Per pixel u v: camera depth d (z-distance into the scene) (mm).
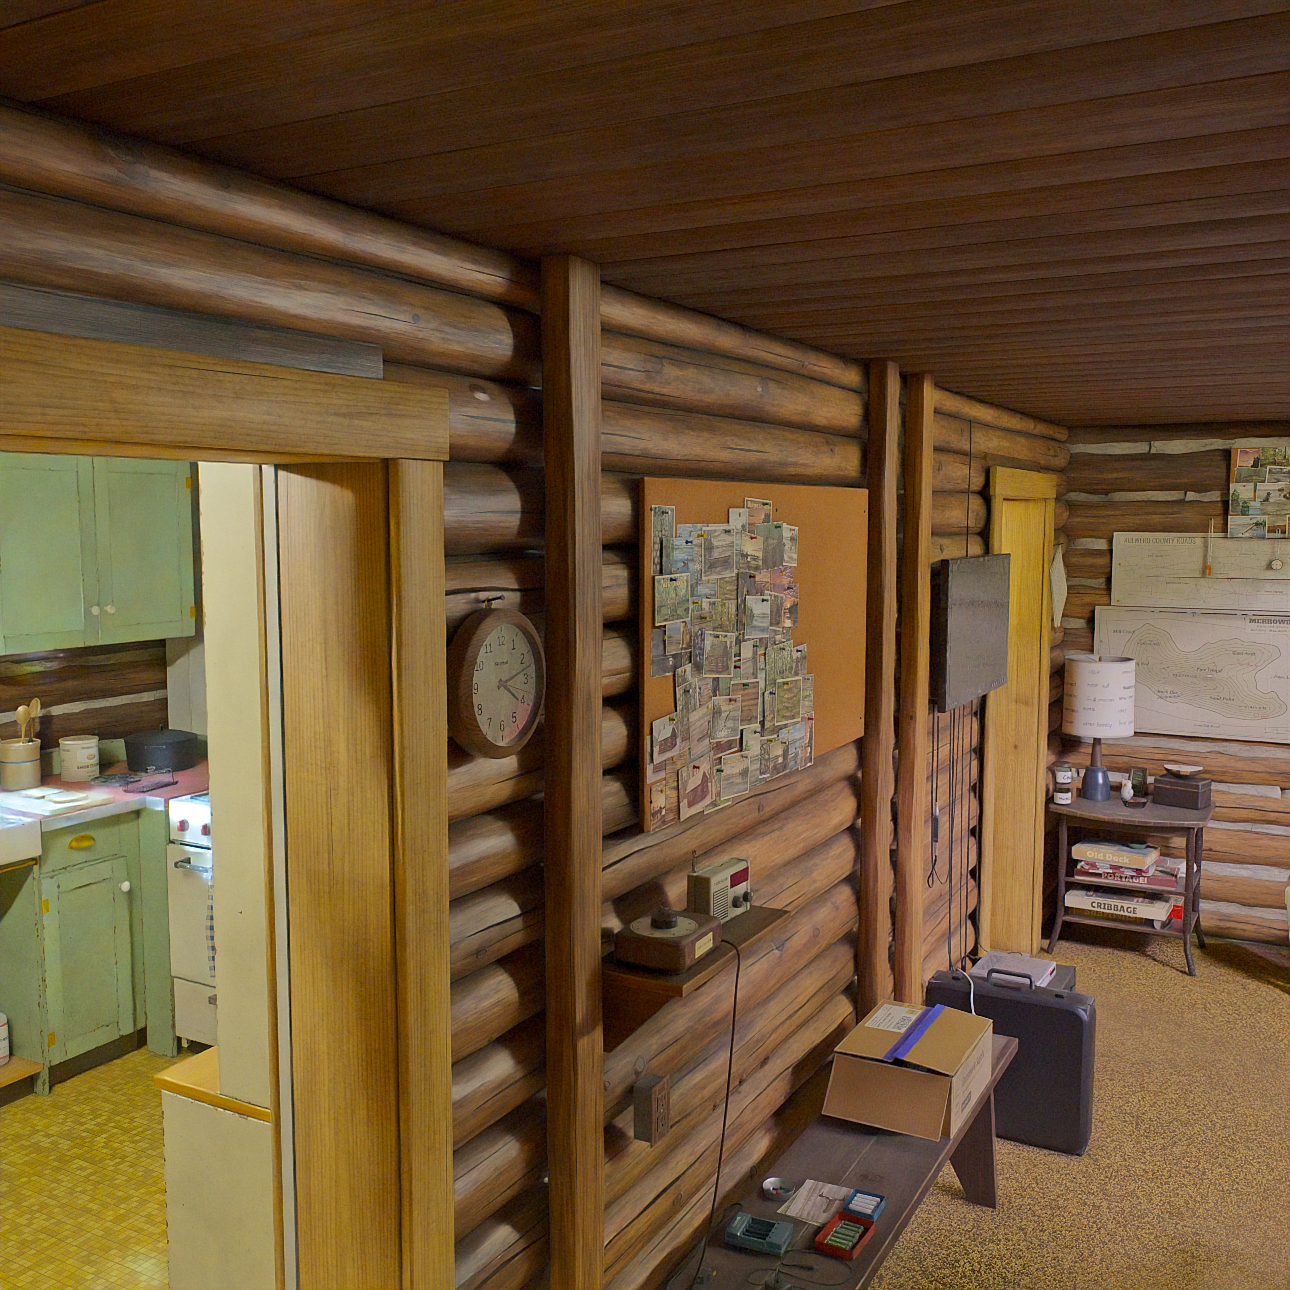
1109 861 5333
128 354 1302
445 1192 1847
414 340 1770
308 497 1752
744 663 2698
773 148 1408
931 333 2831
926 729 3766
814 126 1327
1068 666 5527
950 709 3837
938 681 3793
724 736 2624
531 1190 2186
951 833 4072
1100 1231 3354
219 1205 2161
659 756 2380
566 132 1355
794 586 2922
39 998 4092
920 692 3694
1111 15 1034
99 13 1032
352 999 1791
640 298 2316
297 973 1838
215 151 1423
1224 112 1280
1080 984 5123
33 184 1273
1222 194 1607
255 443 1458
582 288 2003
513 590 1999
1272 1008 4876
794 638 2949
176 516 4801
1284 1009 4866
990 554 4227
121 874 4319
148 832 4376
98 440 1303
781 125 1324
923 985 4103
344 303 1638
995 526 4494
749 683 2723
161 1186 3572
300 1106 1858
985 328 2756
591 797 2101
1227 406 4702
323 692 1770
